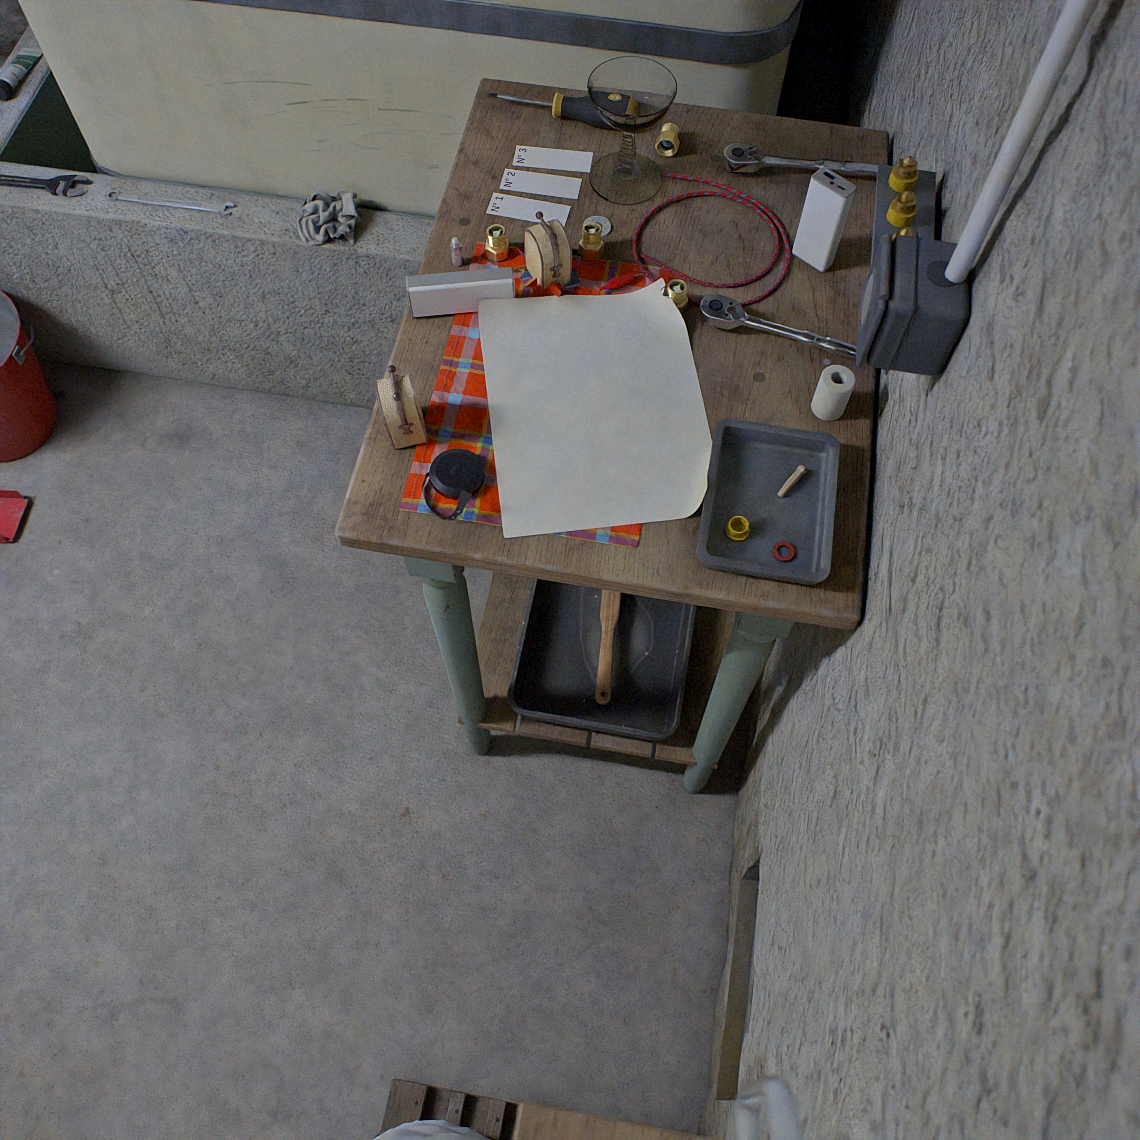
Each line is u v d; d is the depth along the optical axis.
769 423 1.070
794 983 1.045
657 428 1.065
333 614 1.903
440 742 1.799
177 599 1.914
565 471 1.042
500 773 1.775
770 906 1.217
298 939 1.653
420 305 1.107
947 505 0.769
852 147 1.248
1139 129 0.525
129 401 2.108
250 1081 1.562
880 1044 0.730
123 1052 1.577
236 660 1.862
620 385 1.087
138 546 1.962
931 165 1.030
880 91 1.467
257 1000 1.613
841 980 0.864
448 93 1.526
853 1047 0.777
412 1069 1.571
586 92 1.287
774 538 1.008
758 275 1.152
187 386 2.125
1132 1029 0.396
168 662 1.860
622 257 1.168
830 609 0.979
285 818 1.739
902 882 0.728
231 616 1.900
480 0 1.384
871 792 0.864
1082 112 0.621
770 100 1.487
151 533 1.975
